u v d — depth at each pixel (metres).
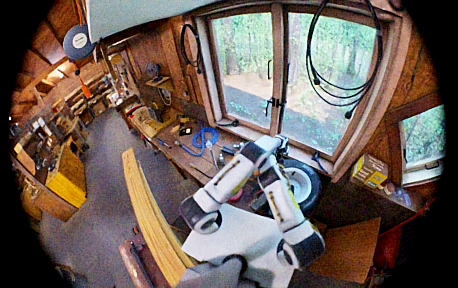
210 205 0.374
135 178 0.917
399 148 0.317
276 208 0.365
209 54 0.911
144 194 0.811
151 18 0.497
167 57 1.149
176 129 1.426
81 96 3.562
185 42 0.884
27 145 0.696
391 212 0.440
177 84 1.336
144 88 1.436
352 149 0.559
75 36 0.353
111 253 1.020
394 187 0.368
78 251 0.847
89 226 1.260
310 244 0.242
